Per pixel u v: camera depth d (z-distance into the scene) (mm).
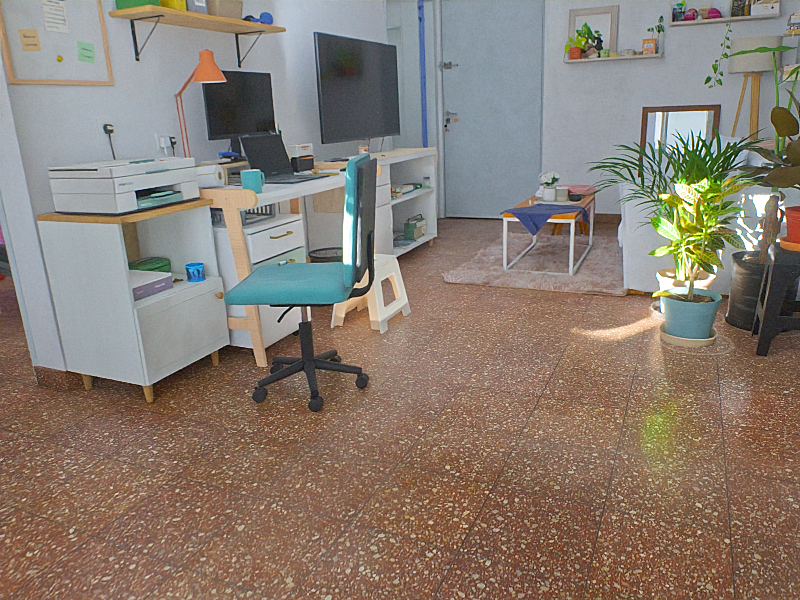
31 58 2273
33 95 2302
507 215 3919
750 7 4612
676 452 1906
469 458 1927
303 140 3944
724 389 2304
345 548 1550
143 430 2192
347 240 2085
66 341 2469
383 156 4253
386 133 4546
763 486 1716
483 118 5811
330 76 3789
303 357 2433
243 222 2655
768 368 2464
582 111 5432
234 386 2523
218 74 2602
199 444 2081
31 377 2702
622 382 2402
